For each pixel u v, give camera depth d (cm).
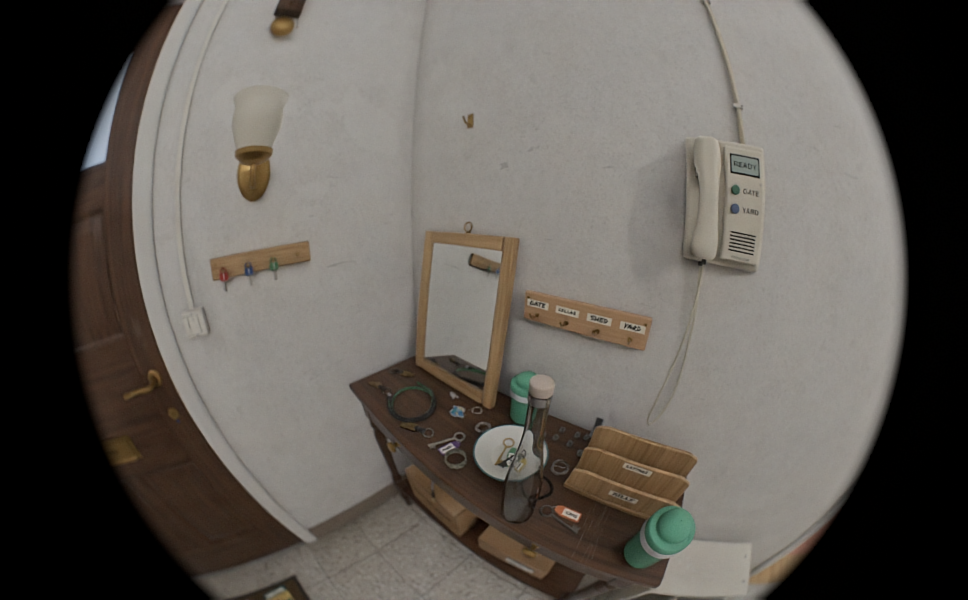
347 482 74.1
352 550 56.6
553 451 48.9
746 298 29.8
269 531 38.9
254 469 42.8
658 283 41.8
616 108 39.0
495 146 59.3
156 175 18.1
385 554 59.5
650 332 44.2
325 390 68.1
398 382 73.6
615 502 31.5
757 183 23.1
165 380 23.2
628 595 26.4
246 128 28.1
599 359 52.6
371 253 77.2
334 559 48.4
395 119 72.2
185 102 18.2
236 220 41.1
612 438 40.2
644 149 38.1
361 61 55.1
